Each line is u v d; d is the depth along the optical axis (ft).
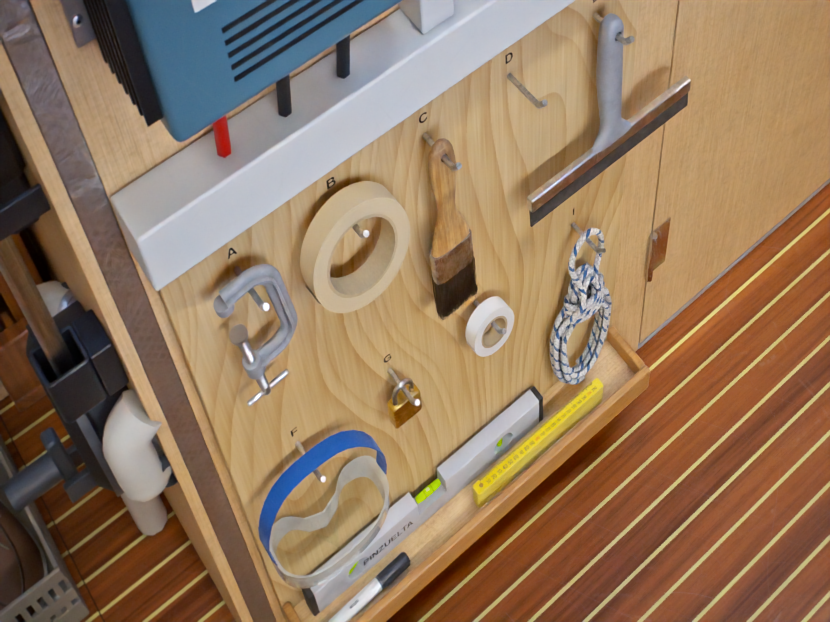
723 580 5.539
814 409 6.007
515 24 3.554
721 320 6.274
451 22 3.374
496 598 5.484
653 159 5.067
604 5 4.059
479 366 4.940
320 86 3.244
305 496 4.547
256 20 2.629
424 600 5.475
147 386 3.591
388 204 3.611
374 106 3.315
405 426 4.788
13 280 3.143
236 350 3.724
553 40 3.966
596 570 5.558
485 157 4.082
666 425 5.952
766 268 6.449
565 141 4.392
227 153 3.107
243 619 4.856
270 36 2.685
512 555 5.592
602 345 5.379
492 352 4.636
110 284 3.236
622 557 5.592
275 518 4.484
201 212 3.074
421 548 5.145
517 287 4.778
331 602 5.012
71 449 4.264
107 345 3.478
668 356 6.158
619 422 5.958
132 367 3.494
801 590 5.518
